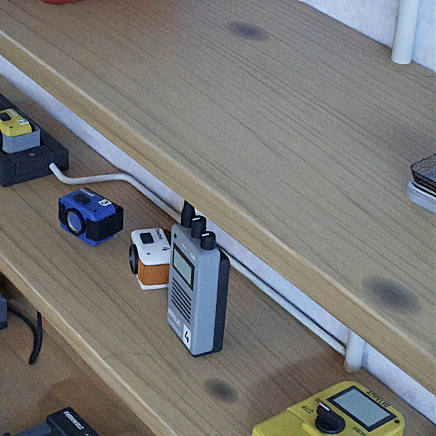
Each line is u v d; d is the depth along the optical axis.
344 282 0.624
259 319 1.102
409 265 0.643
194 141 0.751
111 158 1.343
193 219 0.997
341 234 0.666
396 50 0.882
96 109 0.791
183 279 1.023
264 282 1.151
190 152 0.738
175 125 0.768
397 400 1.011
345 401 0.965
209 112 0.788
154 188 1.280
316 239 0.659
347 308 0.619
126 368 1.025
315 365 1.047
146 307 1.106
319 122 0.787
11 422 1.423
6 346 1.552
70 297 1.110
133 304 1.108
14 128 1.293
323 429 0.927
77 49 0.866
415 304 0.611
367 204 0.697
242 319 1.100
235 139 0.757
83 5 0.944
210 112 0.789
